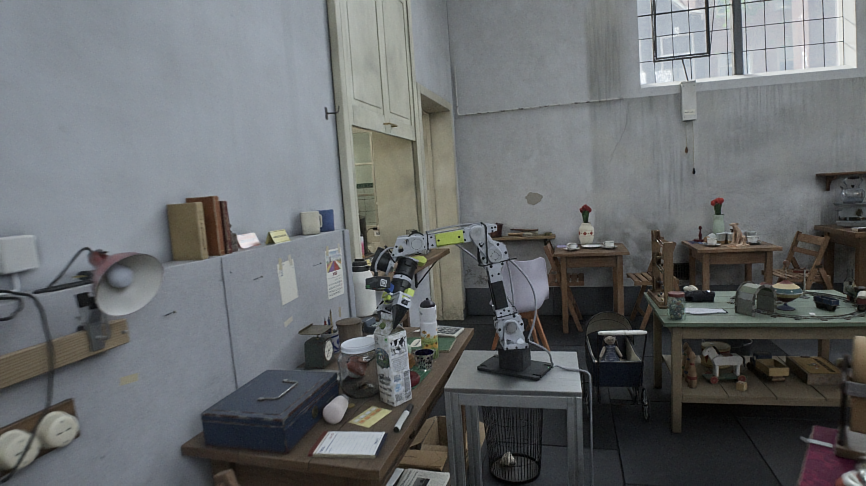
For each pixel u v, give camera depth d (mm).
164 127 1362
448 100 4700
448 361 1690
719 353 2552
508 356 1459
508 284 3544
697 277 4458
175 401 1216
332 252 2069
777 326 2245
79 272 1078
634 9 4333
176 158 1402
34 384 883
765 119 4145
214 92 1566
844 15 4013
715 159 4298
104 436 1019
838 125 3989
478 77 4803
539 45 4604
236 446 1165
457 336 1970
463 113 4888
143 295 950
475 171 4926
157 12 1342
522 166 4788
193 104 1474
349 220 2435
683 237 4452
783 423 2460
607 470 2202
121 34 1227
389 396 1360
